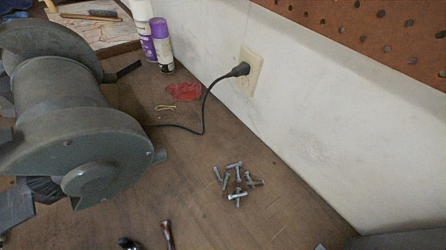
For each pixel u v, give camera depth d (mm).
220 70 492
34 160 187
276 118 401
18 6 783
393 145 239
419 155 222
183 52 628
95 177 240
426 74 168
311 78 288
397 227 290
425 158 218
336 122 289
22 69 300
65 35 363
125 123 249
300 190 400
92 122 214
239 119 518
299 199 388
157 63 664
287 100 350
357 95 246
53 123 198
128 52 698
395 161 247
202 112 392
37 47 350
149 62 665
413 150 224
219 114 526
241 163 419
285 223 358
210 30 444
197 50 542
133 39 698
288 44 293
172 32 624
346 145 294
